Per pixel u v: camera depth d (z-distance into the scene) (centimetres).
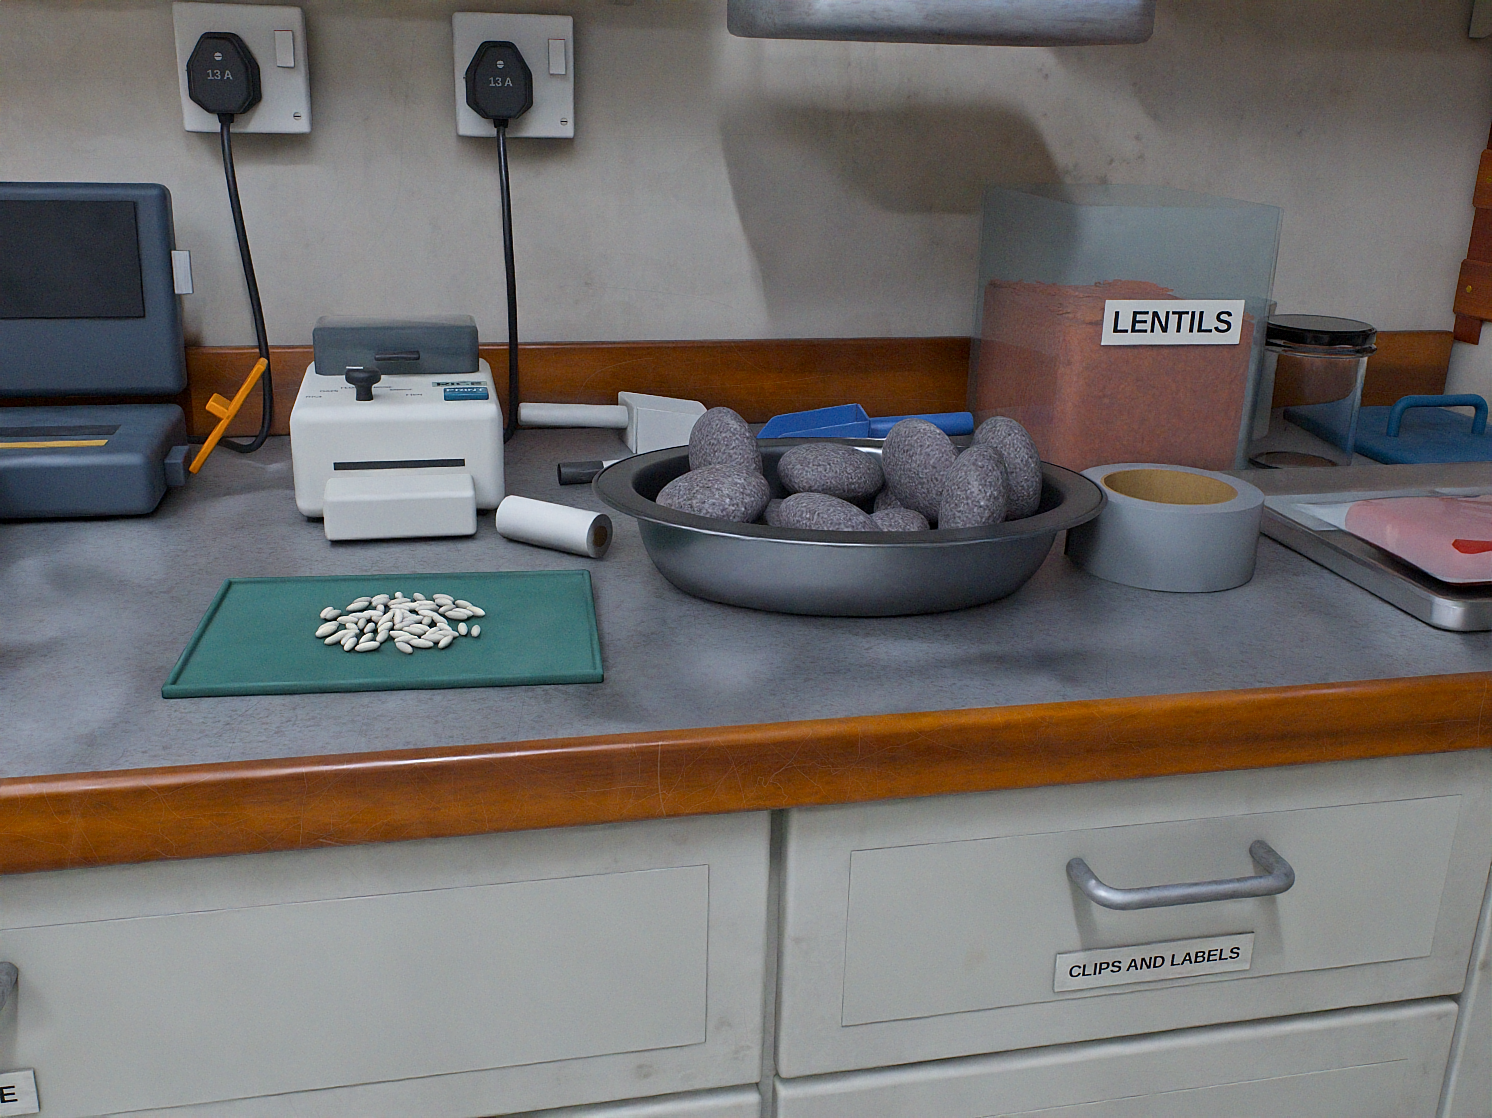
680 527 72.4
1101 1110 76.0
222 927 61.7
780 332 118.9
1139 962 73.1
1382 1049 79.3
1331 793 72.8
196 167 105.3
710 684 68.1
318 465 88.6
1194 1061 76.5
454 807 60.2
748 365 117.3
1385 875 75.1
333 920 62.7
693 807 62.7
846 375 119.4
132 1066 62.8
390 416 88.7
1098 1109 75.9
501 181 103.9
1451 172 127.6
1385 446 112.4
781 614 77.2
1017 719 65.0
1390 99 124.1
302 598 76.8
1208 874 72.5
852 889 68.1
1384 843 74.4
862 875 68.0
